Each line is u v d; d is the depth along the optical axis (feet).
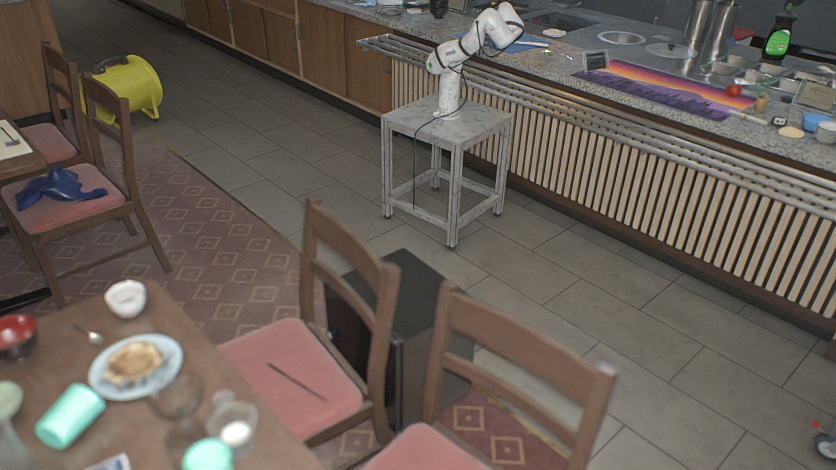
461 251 9.900
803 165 7.464
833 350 7.889
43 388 4.293
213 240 10.036
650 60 10.151
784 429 7.037
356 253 5.360
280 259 9.628
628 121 8.481
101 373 4.271
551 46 10.715
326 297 6.948
